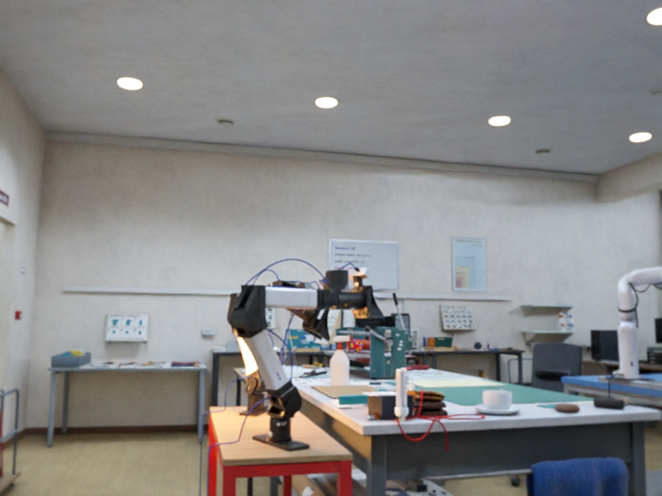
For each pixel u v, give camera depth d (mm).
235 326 1551
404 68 4720
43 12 3853
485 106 5523
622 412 1935
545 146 6734
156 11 3858
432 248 7286
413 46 4339
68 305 6172
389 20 3965
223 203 6718
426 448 1791
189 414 6335
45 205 6240
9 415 5340
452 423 1769
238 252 6690
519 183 7713
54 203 6265
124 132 6363
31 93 5253
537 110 5602
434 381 2937
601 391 3302
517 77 4856
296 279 6815
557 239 7750
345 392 2453
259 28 4090
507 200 7636
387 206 7209
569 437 1916
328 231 6983
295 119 5938
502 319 7401
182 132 6362
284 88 5150
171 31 4131
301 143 6733
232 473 1387
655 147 6691
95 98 5384
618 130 6130
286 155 6912
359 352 3581
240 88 5155
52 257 6193
